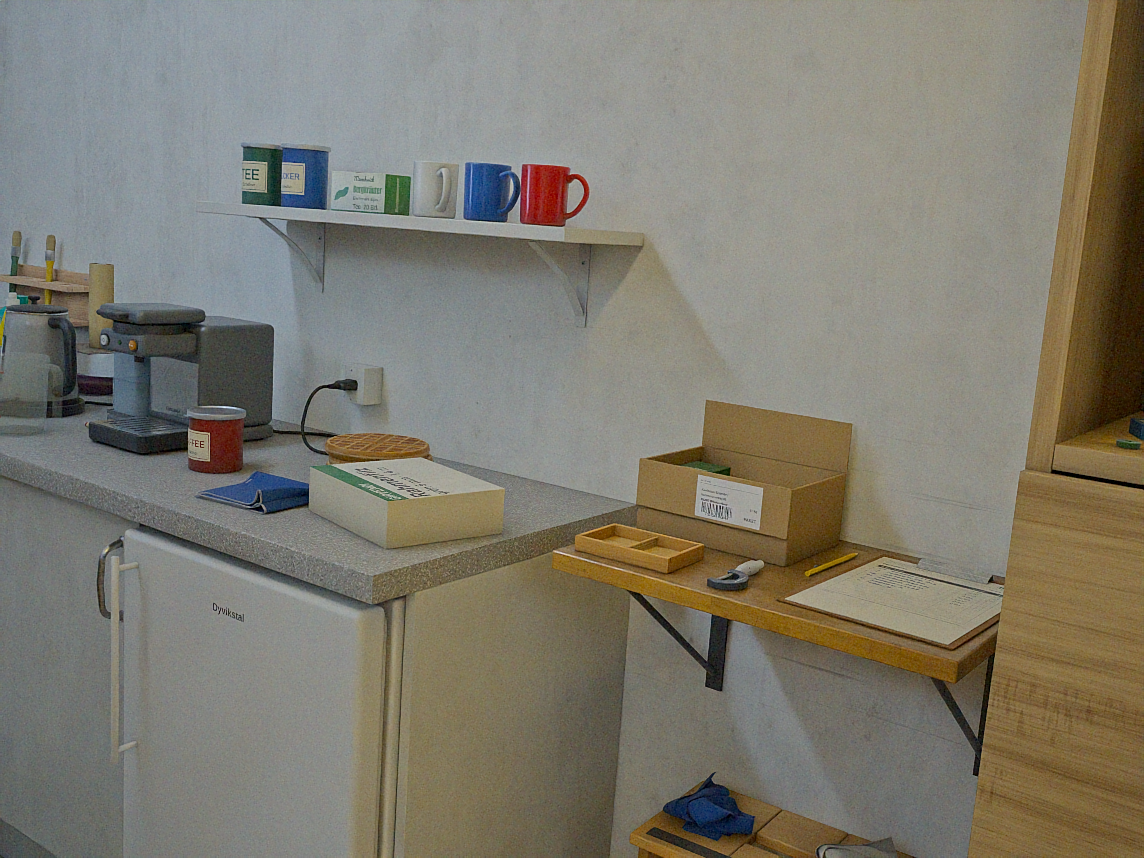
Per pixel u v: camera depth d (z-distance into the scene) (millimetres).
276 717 1663
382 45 2267
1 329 2647
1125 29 1088
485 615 1714
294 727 1641
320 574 1573
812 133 1756
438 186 2028
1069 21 1529
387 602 1597
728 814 1726
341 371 2348
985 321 1630
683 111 1884
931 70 1641
